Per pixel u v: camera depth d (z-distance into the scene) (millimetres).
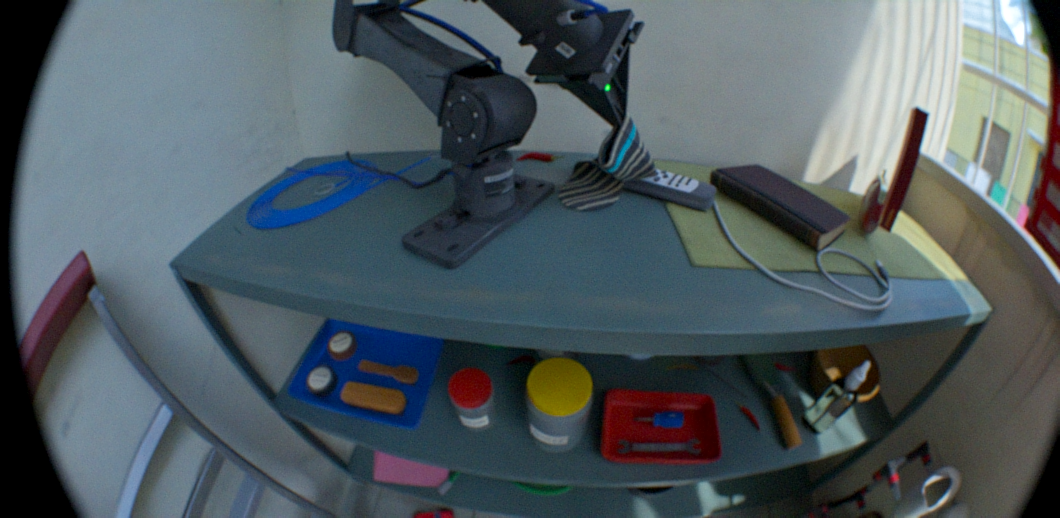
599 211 380
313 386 517
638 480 441
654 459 440
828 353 589
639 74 492
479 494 712
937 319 207
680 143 551
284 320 578
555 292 267
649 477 444
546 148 582
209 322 337
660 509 670
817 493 640
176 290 296
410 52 274
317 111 556
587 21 232
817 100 456
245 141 431
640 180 409
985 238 241
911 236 369
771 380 568
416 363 623
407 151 573
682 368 612
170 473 190
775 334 226
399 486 700
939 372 311
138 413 167
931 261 304
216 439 262
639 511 671
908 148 302
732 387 576
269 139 495
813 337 227
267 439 468
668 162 531
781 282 272
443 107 283
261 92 442
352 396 500
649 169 373
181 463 224
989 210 212
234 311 433
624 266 296
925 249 335
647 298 261
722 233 344
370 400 500
